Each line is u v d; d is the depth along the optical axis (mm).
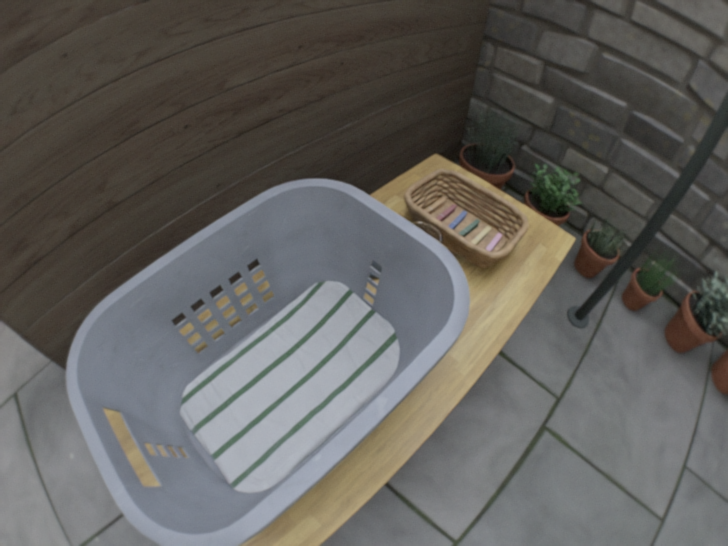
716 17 535
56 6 292
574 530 726
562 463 857
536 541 720
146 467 411
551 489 811
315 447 425
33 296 523
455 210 748
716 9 518
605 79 988
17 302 493
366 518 780
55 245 522
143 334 407
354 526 766
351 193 482
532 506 785
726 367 900
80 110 435
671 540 636
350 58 833
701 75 699
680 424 888
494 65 1288
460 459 882
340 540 740
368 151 1145
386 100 1049
